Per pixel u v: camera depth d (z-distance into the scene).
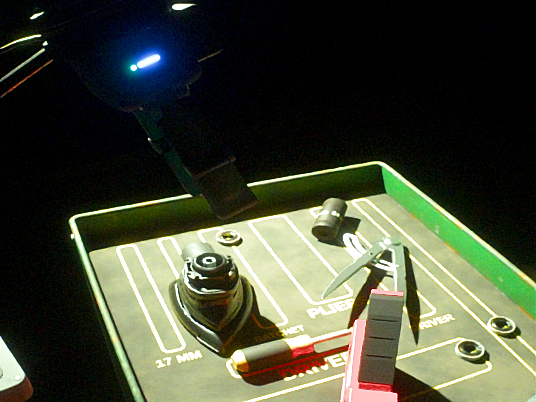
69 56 0.300
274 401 0.615
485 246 0.776
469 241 0.806
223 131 2.844
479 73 3.623
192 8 0.320
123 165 2.554
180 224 0.889
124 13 0.292
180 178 0.402
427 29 4.423
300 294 0.762
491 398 0.617
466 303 0.749
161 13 0.298
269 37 4.132
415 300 0.754
